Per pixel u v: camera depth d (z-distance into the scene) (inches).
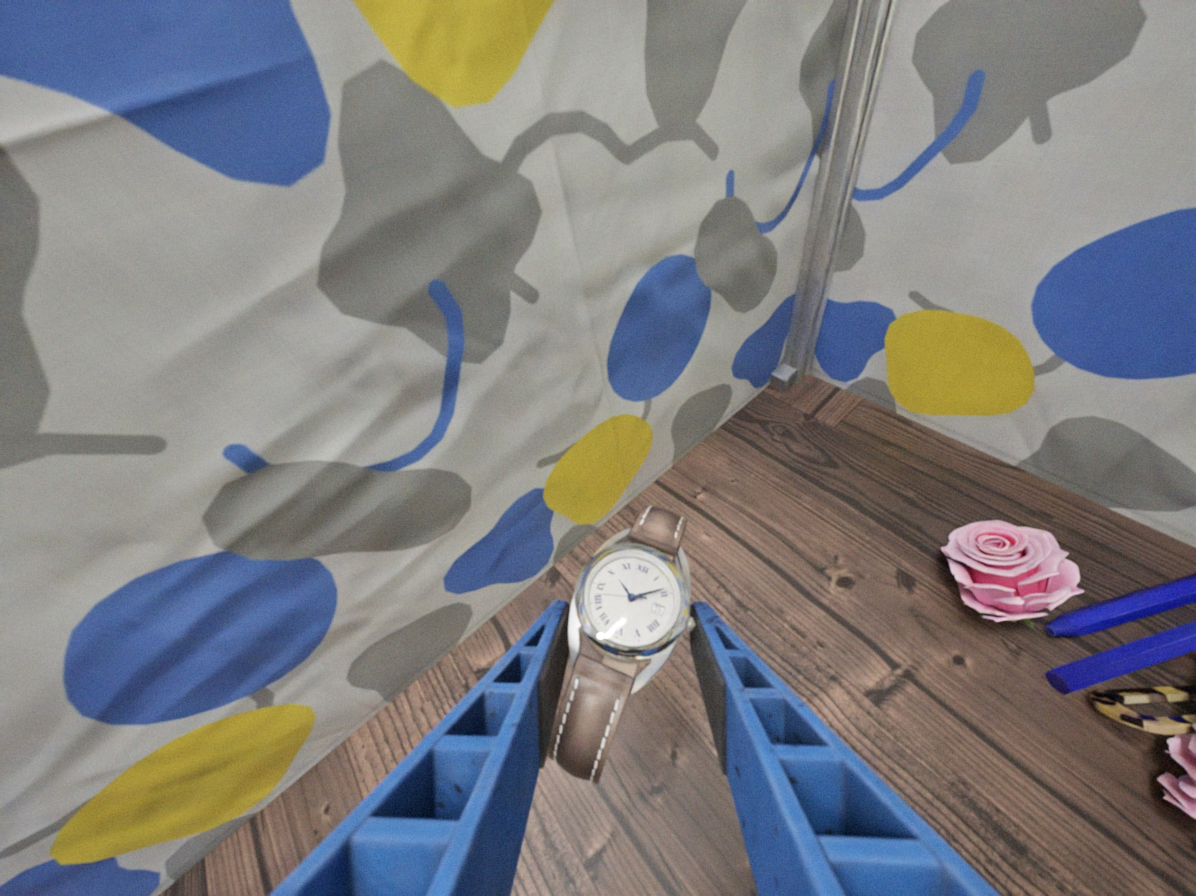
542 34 6.15
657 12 7.03
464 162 6.34
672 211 9.39
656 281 10.17
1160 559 10.99
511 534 11.51
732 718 3.18
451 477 9.20
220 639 7.68
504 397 9.02
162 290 5.01
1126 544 11.34
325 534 7.96
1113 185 8.71
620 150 7.85
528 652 3.88
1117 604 10.11
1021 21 8.43
